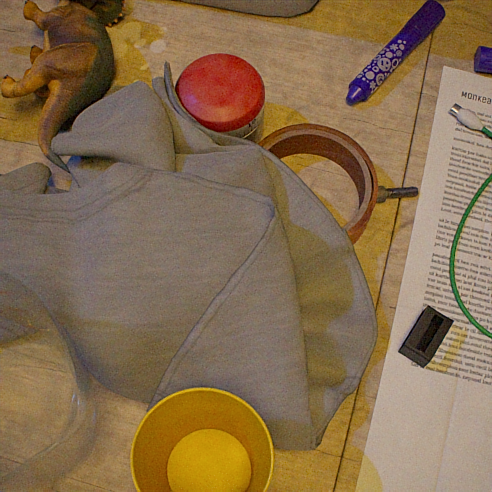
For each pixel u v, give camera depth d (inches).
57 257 17.42
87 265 17.21
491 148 21.62
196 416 17.20
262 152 19.53
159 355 17.39
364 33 23.04
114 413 18.84
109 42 21.12
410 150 21.65
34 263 17.13
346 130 21.79
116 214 17.26
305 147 21.13
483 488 18.21
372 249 20.49
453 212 20.87
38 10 21.11
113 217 17.25
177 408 15.98
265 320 17.23
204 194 17.64
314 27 23.09
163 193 17.42
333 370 19.05
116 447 18.53
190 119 19.14
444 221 20.77
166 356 17.44
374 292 20.06
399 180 21.24
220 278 17.21
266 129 21.76
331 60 22.65
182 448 18.40
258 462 16.78
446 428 18.75
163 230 17.25
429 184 21.17
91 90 20.63
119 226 17.16
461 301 19.81
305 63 22.60
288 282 17.24
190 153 19.26
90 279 17.04
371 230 20.69
